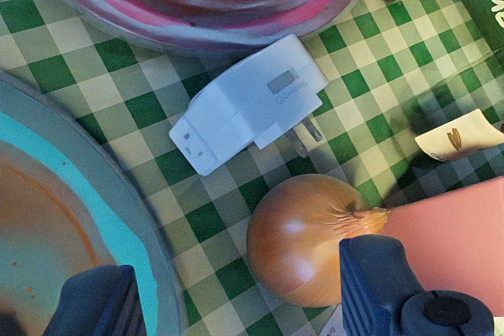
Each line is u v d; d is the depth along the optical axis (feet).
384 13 1.509
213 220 1.123
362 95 1.396
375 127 1.389
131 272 0.358
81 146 0.977
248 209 1.166
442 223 1.097
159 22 1.121
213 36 1.168
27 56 1.033
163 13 1.140
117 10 1.082
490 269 1.009
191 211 1.106
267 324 1.120
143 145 1.095
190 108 0.975
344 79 1.382
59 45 1.067
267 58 0.941
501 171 1.567
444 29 1.609
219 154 0.999
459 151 1.261
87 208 0.975
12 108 0.943
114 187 0.986
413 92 1.484
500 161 1.576
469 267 1.054
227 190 1.155
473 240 1.033
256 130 0.897
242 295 1.111
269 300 1.136
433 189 1.428
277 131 0.922
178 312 0.978
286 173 1.233
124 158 1.070
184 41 1.128
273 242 0.958
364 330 0.320
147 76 1.136
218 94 0.891
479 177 1.519
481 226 1.010
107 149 1.059
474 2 1.645
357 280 0.333
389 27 1.504
